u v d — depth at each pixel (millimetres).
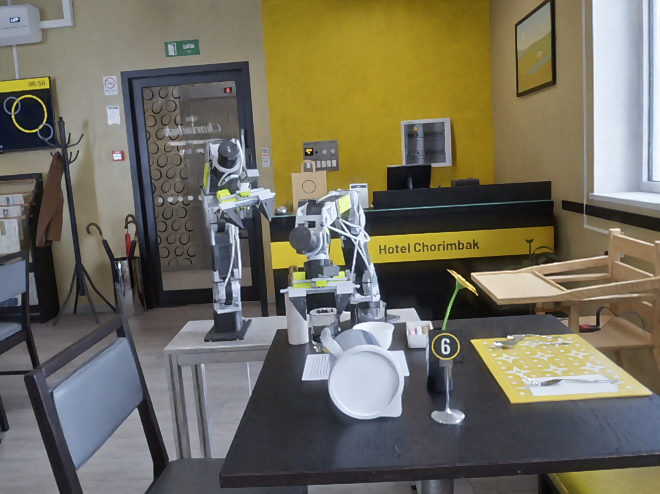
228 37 4836
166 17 4825
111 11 4831
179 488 1392
